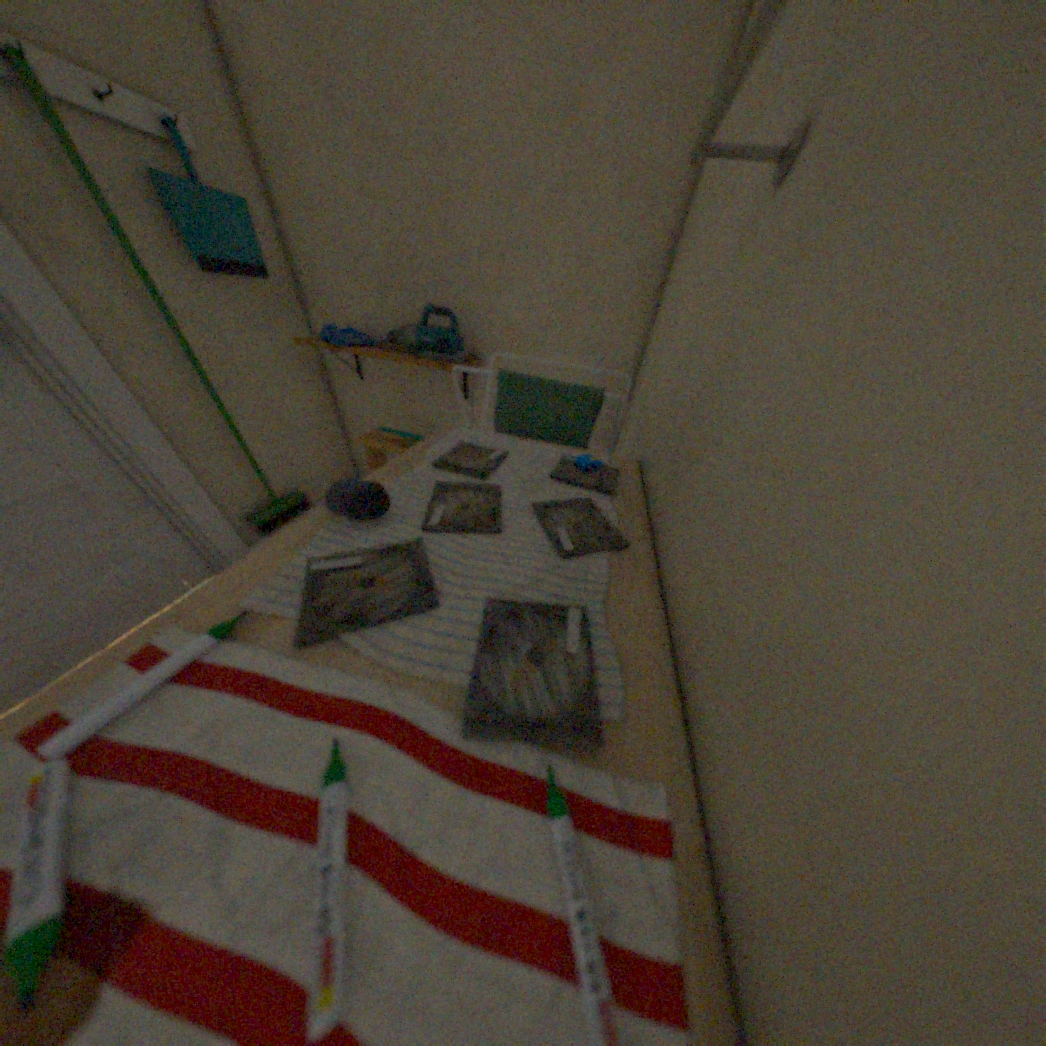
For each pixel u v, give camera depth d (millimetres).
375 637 298
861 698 137
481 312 1178
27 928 145
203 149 917
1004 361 115
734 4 680
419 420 1547
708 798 222
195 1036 137
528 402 846
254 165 1044
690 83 756
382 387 1479
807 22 366
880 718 128
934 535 124
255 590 325
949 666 110
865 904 118
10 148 640
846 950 121
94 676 246
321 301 1292
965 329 130
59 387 789
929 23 186
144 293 868
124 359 859
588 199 922
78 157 690
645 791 225
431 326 1117
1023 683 93
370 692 258
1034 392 105
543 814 209
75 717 222
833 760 142
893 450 148
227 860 178
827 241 233
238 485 1228
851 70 254
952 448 124
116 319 829
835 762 141
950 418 128
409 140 932
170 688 244
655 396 748
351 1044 139
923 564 125
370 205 1052
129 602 1043
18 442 775
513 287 1104
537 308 1128
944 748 107
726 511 289
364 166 993
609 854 197
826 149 264
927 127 170
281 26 851
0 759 200
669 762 243
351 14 810
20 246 666
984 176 136
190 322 977
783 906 150
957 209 144
